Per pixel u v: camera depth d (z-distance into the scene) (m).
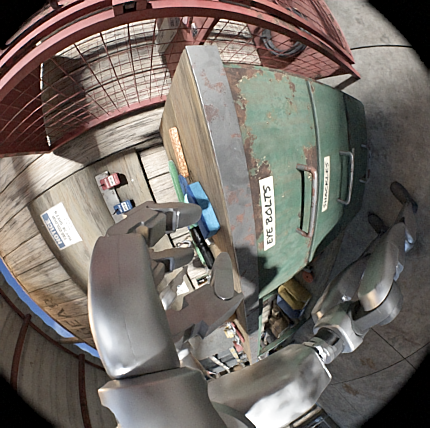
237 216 0.222
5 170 0.332
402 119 0.190
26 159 0.406
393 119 0.239
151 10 0.085
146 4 0.068
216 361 1.241
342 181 0.355
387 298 0.117
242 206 0.220
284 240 0.314
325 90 0.224
